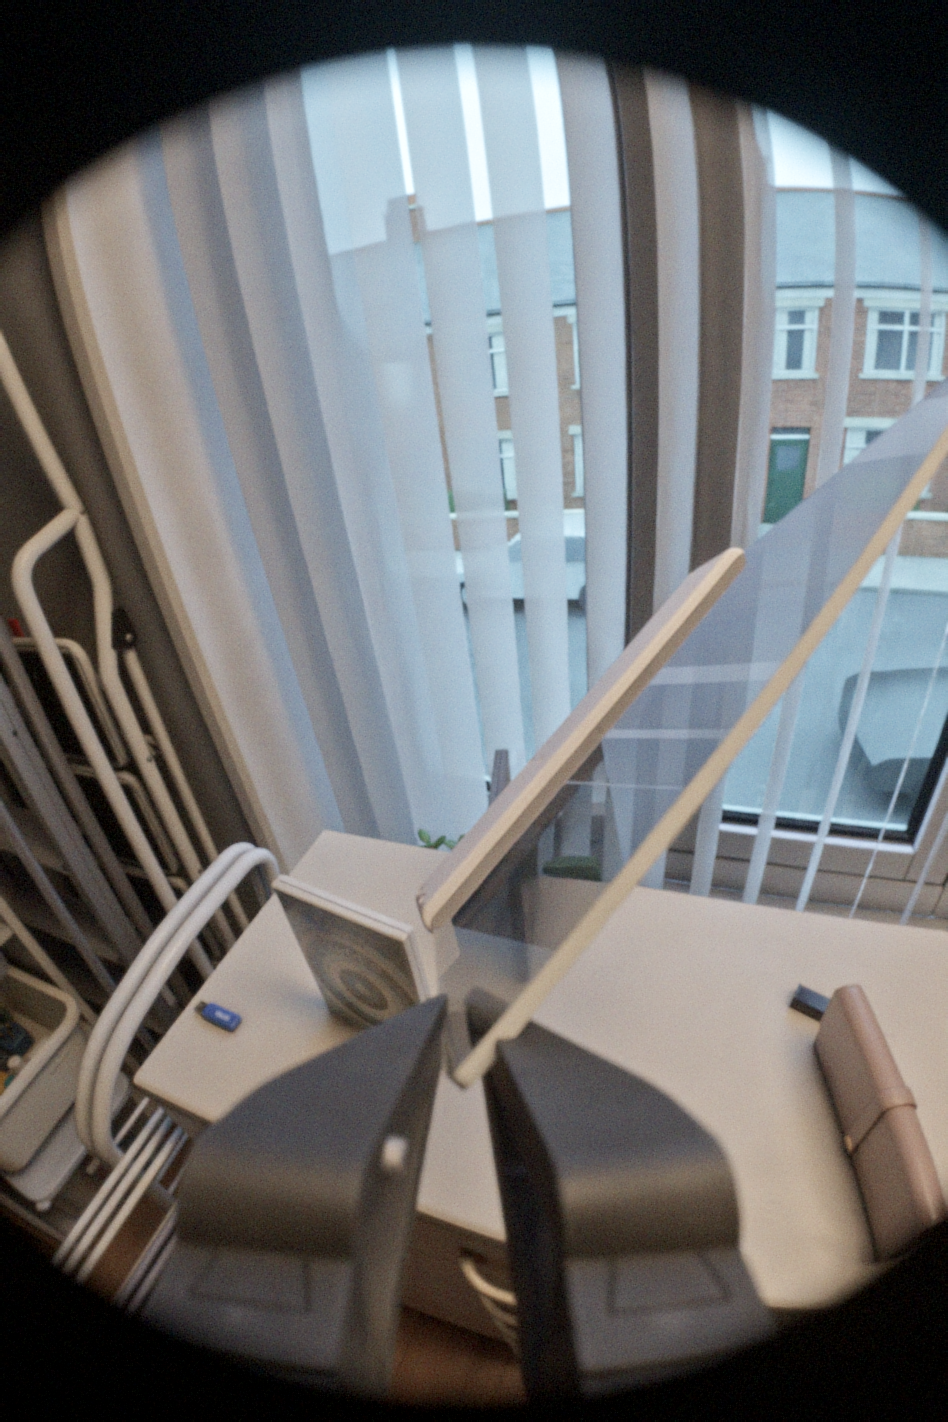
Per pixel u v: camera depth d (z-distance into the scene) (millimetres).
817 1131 431
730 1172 57
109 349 639
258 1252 53
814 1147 421
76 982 1202
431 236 558
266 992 611
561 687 859
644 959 594
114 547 803
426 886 294
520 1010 101
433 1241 487
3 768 1191
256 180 596
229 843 1122
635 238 611
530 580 729
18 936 966
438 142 523
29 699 792
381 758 1033
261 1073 534
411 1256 574
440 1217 421
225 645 887
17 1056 953
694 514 759
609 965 594
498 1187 96
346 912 448
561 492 725
